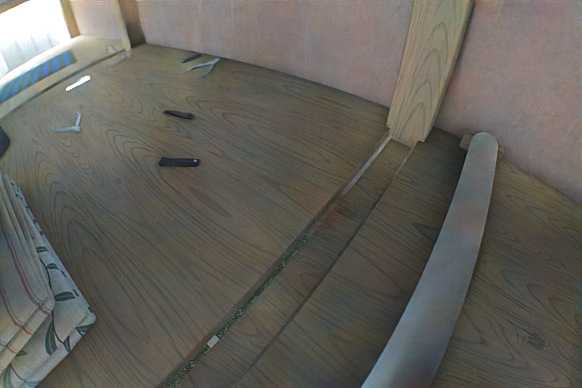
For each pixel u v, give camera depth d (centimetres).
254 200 31.6
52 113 51.2
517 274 24.0
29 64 98.7
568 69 22.8
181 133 41.2
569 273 23.1
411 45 31.1
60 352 17.5
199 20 61.1
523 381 16.5
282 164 35.7
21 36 102.0
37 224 28.1
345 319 22.3
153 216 30.0
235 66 59.8
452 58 28.7
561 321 19.5
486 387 17.0
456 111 38.7
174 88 53.1
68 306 18.8
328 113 44.4
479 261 25.5
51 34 118.5
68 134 43.7
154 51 74.1
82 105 51.9
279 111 44.9
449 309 17.7
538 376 16.5
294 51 51.4
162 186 33.3
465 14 24.1
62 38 126.3
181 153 37.8
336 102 47.1
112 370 18.4
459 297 18.5
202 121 43.4
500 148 34.6
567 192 31.7
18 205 25.4
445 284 19.1
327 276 25.2
